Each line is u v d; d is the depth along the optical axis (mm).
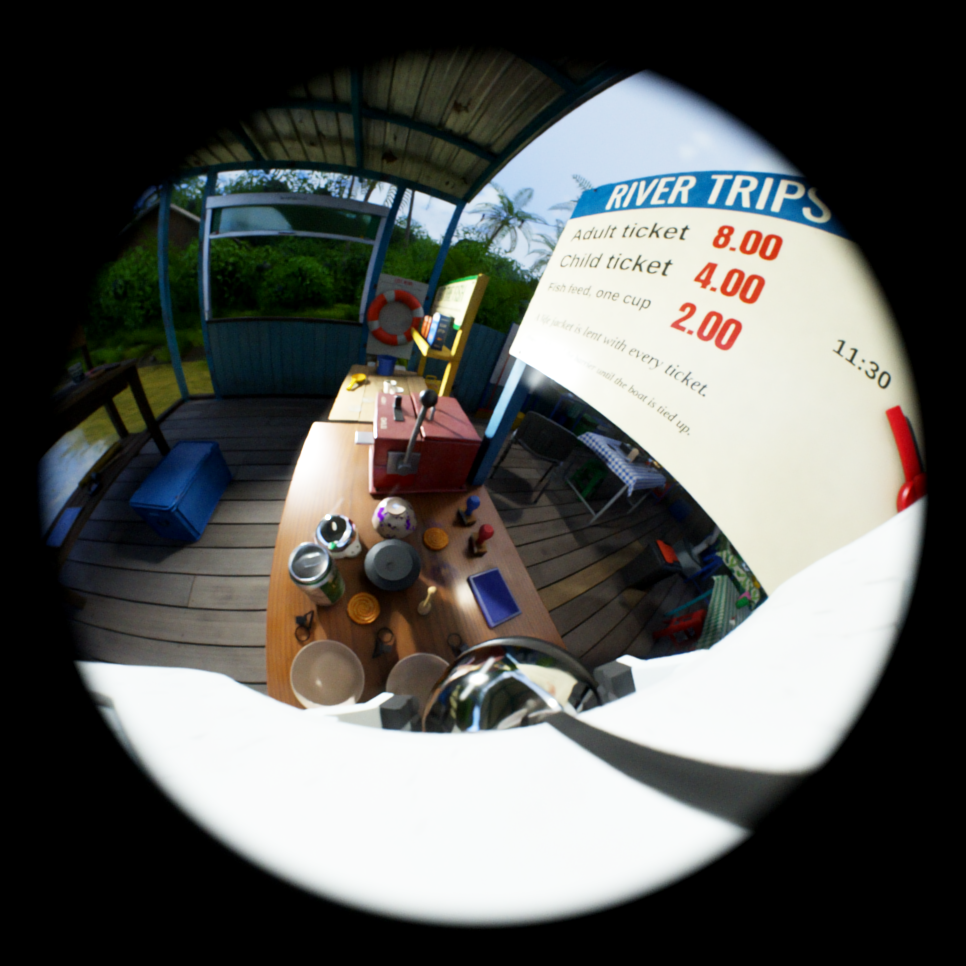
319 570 212
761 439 95
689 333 136
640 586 1623
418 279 4534
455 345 737
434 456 470
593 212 176
